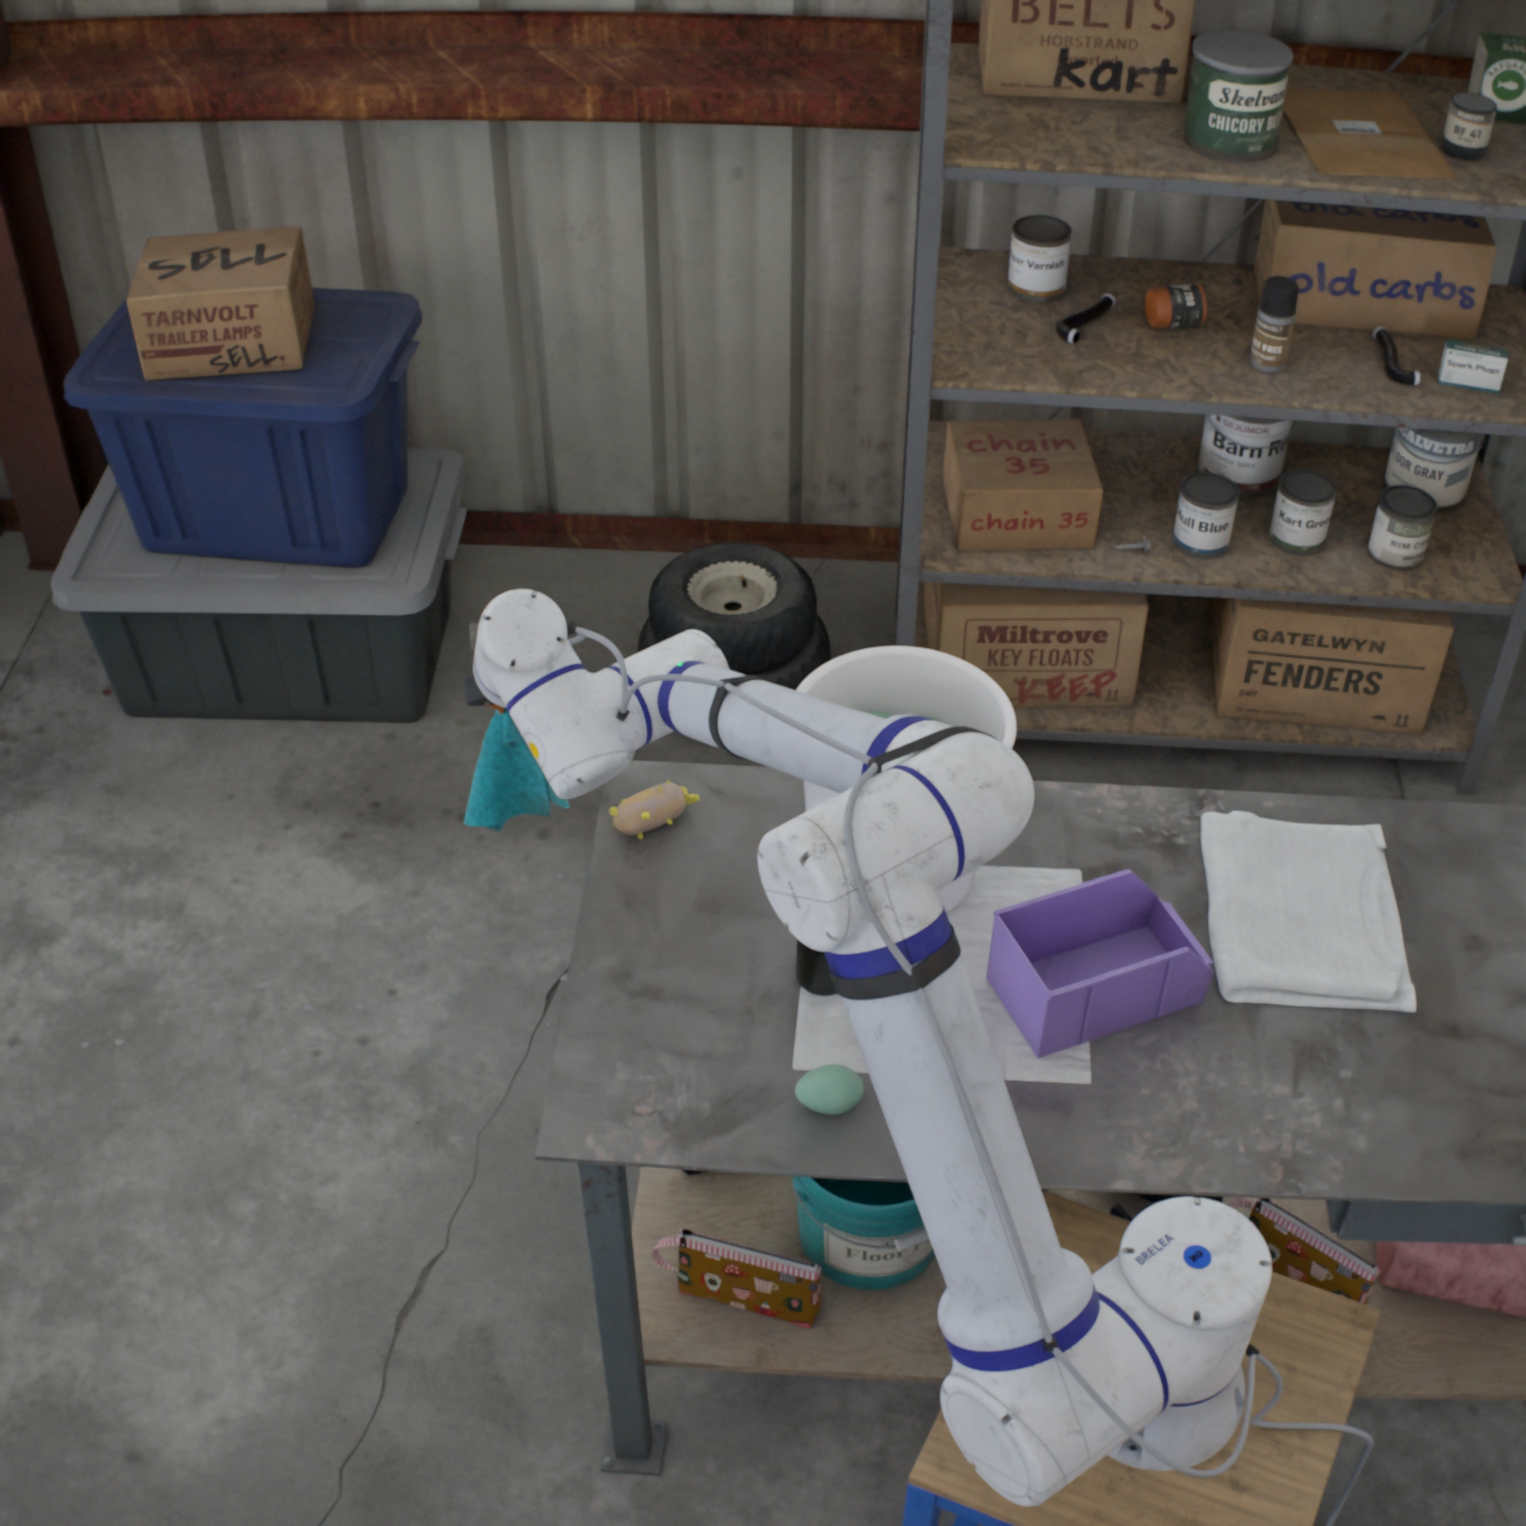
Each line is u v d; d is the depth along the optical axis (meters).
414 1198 3.206
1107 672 3.852
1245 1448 2.109
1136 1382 1.895
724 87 3.543
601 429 4.326
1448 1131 2.278
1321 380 3.374
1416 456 3.703
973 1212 1.817
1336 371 3.398
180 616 3.834
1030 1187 1.842
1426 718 3.902
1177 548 3.672
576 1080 2.337
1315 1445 2.110
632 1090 2.326
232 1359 2.977
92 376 3.583
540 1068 3.407
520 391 4.288
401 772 3.949
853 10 3.611
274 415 3.506
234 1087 3.367
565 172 3.897
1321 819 2.662
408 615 3.827
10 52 3.737
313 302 3.729
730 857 2.607
